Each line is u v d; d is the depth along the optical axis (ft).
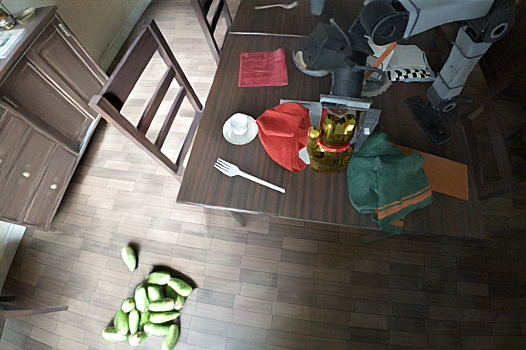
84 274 4.245
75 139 4.690
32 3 4.099
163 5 7.760
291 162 2.197
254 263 4.228
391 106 2.479
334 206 2.062
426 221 1.964
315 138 1.465
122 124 2.314
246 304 3.956
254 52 2.887
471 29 1.436
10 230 4.334
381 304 3.842
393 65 2.592
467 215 1.962
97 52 6.109
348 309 3.844
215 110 2.552
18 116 3.386
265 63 2.797
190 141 3.602
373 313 3.794
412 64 2.535
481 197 2.491
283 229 4.454
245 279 4.123
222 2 4.217
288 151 2.182
